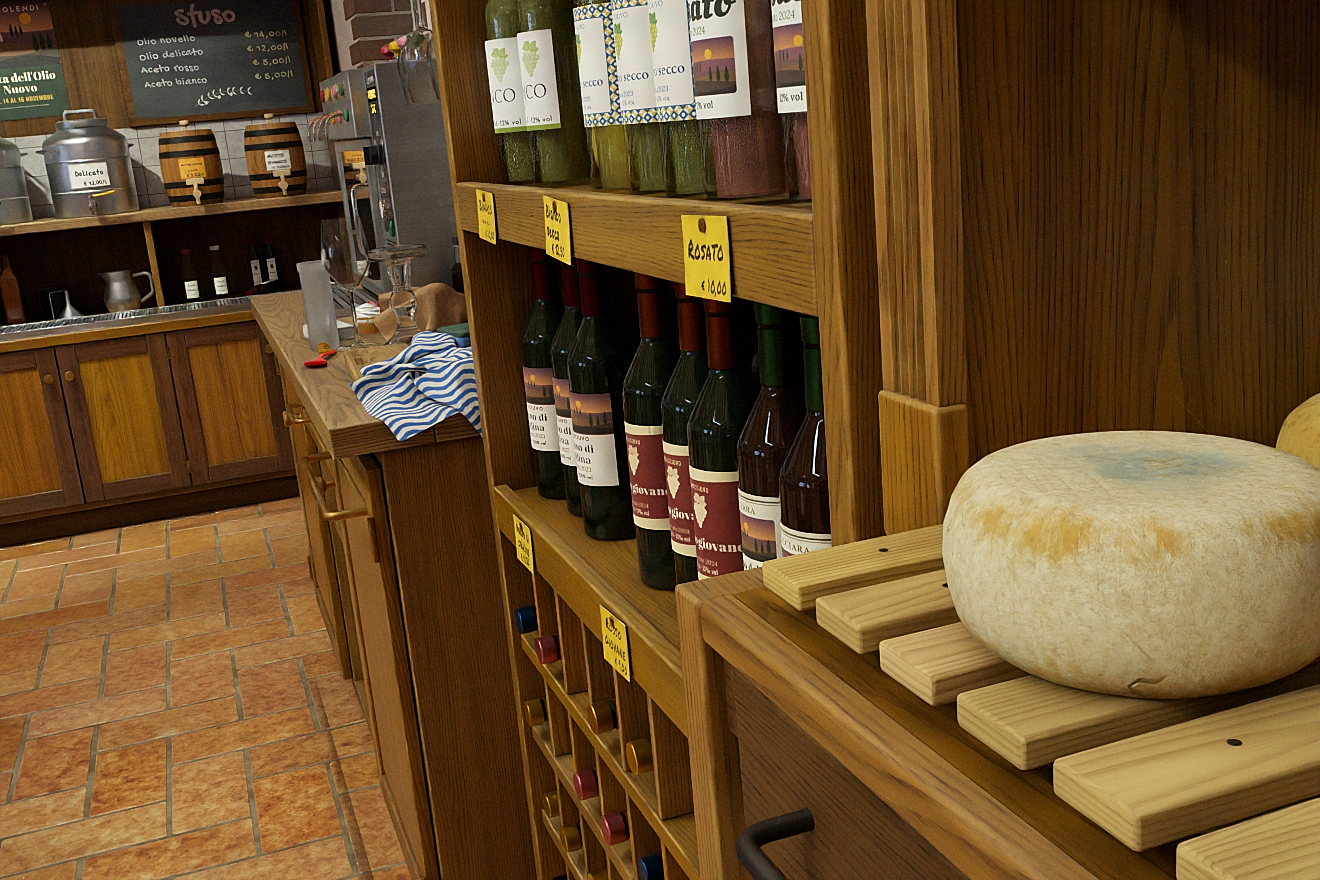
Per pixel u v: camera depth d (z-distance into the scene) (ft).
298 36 16.247
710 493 3.399
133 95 15.738
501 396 5.249
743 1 2.819
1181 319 2.144
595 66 3.677
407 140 7.925
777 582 1.808
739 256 2.571
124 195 15.105
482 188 4.594
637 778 4.206
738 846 1.661
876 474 2.297
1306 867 1.043
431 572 5.564
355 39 14.189
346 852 7.734
